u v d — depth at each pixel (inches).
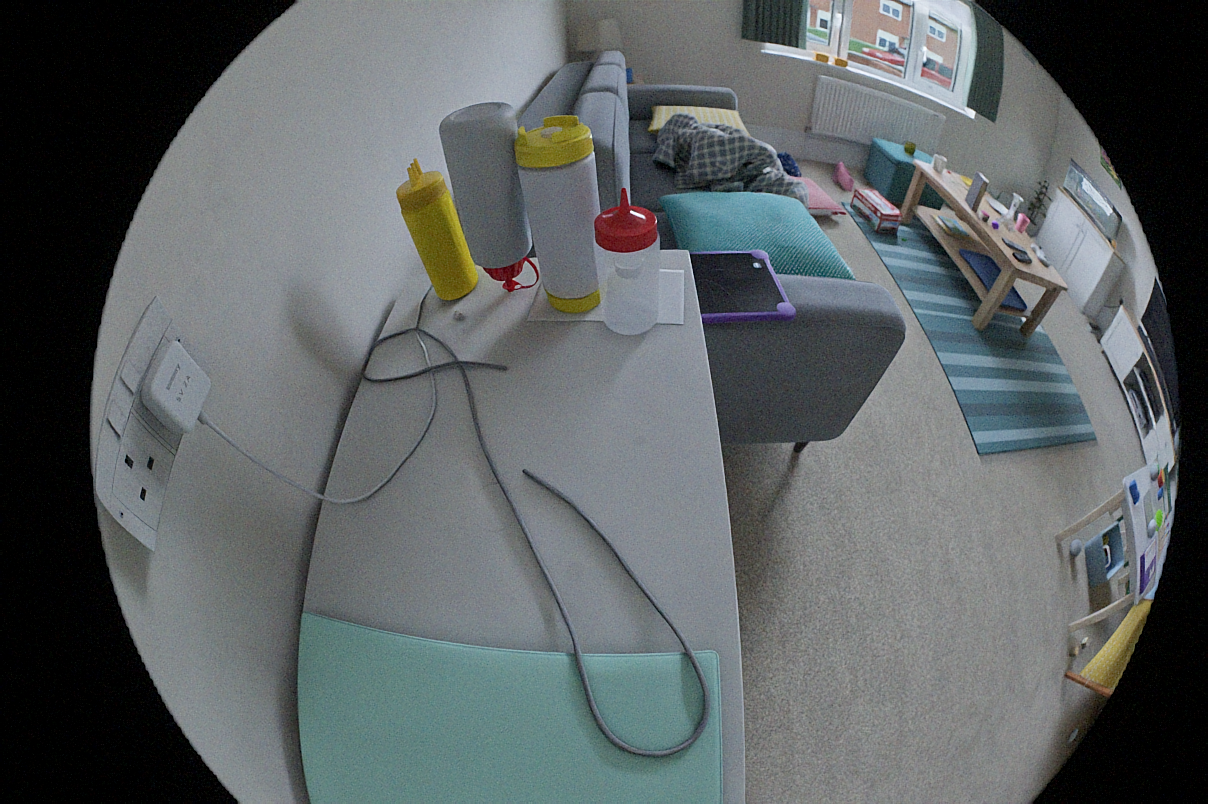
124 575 2.67
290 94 7.68
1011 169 75.36
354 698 8.58
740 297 26.38
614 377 15.49
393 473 13.53
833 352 28.46
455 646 9.84
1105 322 60.55
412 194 13.12
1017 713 25.57
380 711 8.49
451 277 17.13
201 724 3.56
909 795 24.18
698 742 8.41
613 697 9.13
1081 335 60.63
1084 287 60.67
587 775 7.91
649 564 11.92
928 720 29.10
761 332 27.23
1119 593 27.52
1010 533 39.12
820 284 28.13
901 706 30.76
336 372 15.25
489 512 12.87
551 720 8.75
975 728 26.69
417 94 17.62
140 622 2.75
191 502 6.84
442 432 14.50
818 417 36.26
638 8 58.63
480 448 14.11
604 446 14.01
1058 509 39.48
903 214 74.91
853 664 34.21
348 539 12.29
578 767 8.03
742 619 37.88
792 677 34.30
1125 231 33.75
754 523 43.10
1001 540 38.86
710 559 11.93
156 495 4.75
